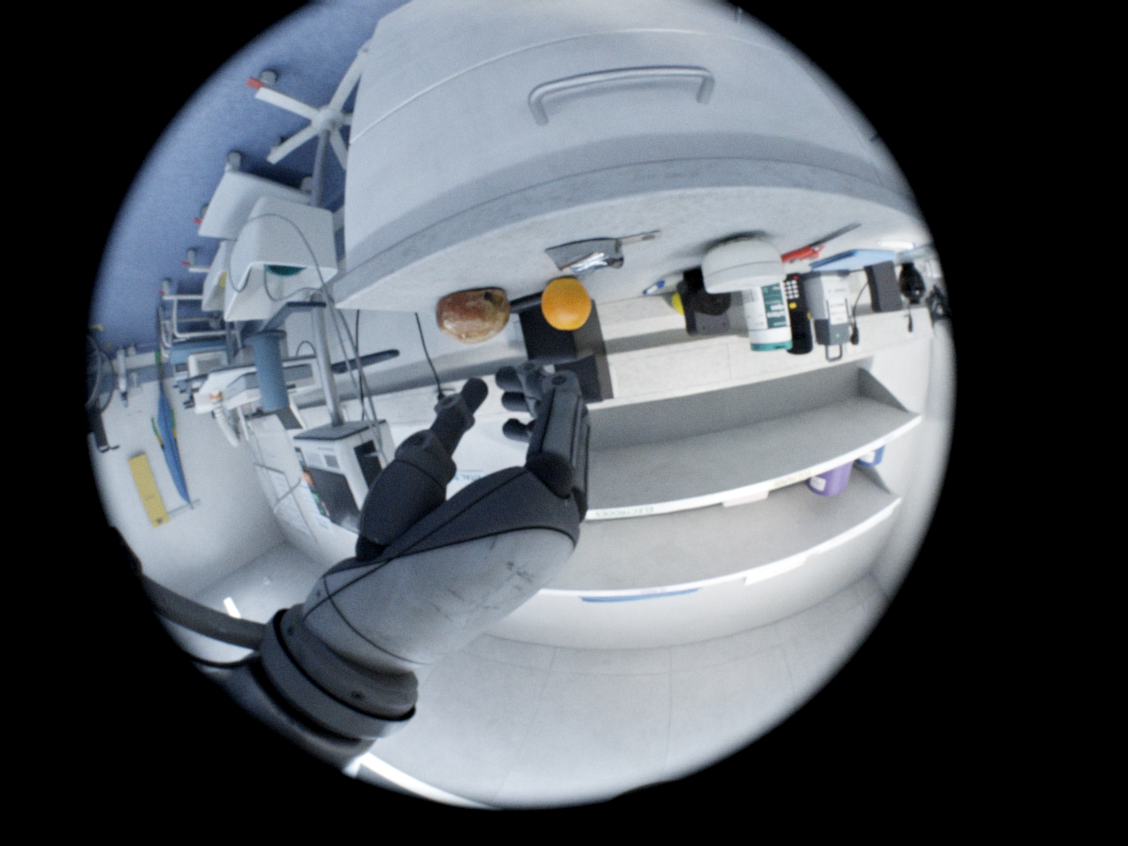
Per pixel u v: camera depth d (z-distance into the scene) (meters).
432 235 0.179
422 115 0.175
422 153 0.182
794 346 0.427
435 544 0.063
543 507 0.073
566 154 0.149
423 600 0.053
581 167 0.149
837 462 0.277
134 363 0.683
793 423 0.485
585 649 0.915
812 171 0.076
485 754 0.319
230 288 0.310
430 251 0.181
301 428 0.815
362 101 0.194
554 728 0.459
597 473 0.606
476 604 0.060
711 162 0.109
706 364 0.562
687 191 0.122
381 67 0.176
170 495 0.893
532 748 0.353
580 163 0.148
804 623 0.419
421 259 0.185
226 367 0.449
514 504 0.071
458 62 0.150
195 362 0.624
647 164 0.125
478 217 0.166
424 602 0.053
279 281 0.484
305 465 0.467
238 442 0.843
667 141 0.124
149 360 0.876
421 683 0.734
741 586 0.632
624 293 0.539
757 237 0.192
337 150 0.556
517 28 0.121
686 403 0.648
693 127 0.113
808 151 0.076
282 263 0.289
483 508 0.070
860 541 0.382
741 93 0.083
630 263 0.294
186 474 1.153
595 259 0.256
